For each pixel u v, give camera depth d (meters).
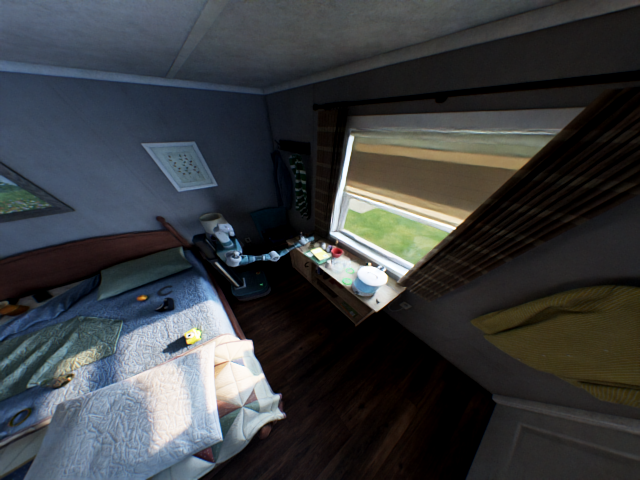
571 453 0.736
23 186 0.974
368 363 1.366
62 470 0.545
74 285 1.375
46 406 0.786
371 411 1.137
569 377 0.692
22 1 0.378
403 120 0.708
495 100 0.513
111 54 0.662
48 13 0.418
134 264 1.417
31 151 0.919
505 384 1.075
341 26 0.469
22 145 0.891
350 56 0.674
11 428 0.728
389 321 1.659
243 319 1.672
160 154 1.211
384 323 1.642
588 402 0.772
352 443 1.022
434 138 0.668
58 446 0.590
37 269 1.242
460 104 0.571
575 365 0.653
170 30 0.492
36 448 0.648
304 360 1.382
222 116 1.258
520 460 0.829
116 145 1.071
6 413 0.767
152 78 0.965
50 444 0.602
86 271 1.431
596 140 0.388
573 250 0.559
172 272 1.426
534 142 0.498
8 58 0.706
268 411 0.777
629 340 0.526
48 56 0.684
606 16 0.352
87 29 0.488
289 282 2.066
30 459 0.629
